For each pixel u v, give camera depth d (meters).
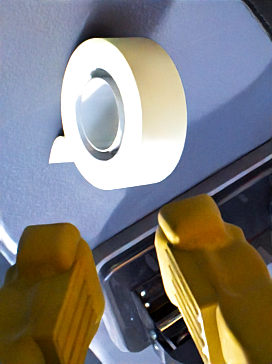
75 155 0.338
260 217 0.438
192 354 0.396
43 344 0.207
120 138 0.316
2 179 0.344
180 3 0.355
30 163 0.349
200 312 0.210
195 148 0.405
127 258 0.393
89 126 0.333
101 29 0.337
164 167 0.320
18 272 0.227
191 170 0.411
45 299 0.218
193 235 0.229
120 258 0.393
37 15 0.316
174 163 0.321
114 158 0.317
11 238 0.364
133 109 0.305
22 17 0.312
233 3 0.373
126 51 0.308
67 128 0.340
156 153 0.311
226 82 0.395
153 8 0.347
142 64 0.307
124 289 0.401
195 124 0.397
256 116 0.420
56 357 0.209
